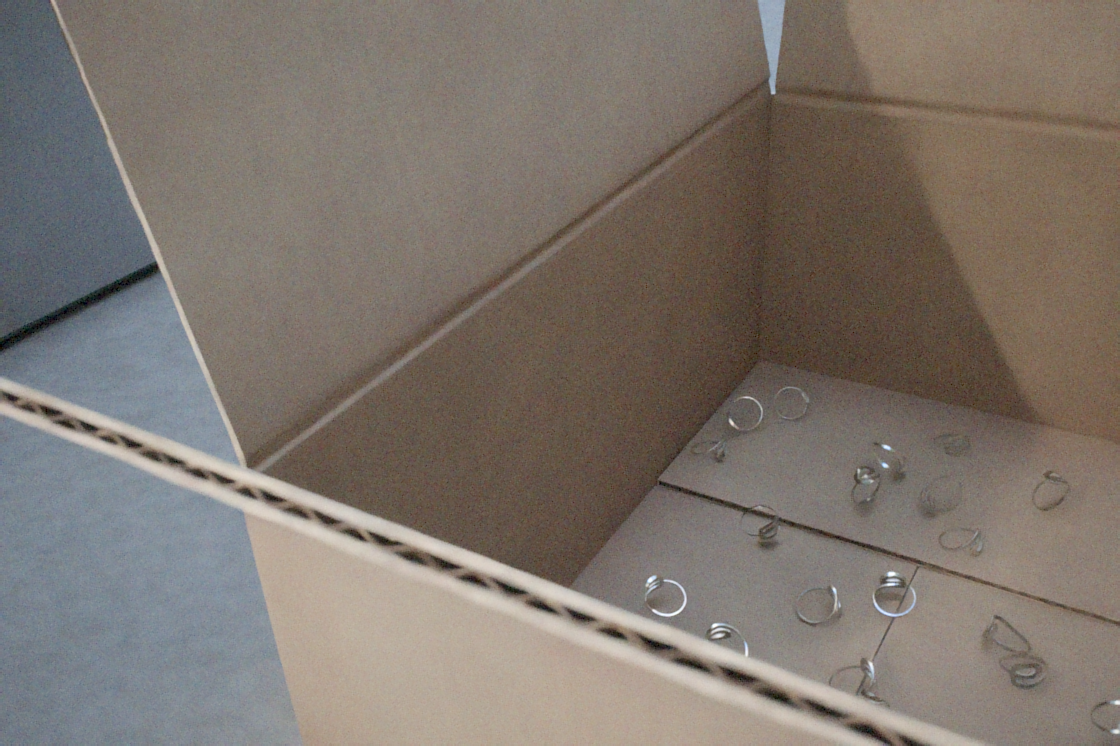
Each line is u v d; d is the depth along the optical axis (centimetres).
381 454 36.0
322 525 11.5
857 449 58.7
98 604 52.4
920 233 58.2
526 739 29.0
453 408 39.1
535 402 44.2
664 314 53.3
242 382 30.5
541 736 28.5
